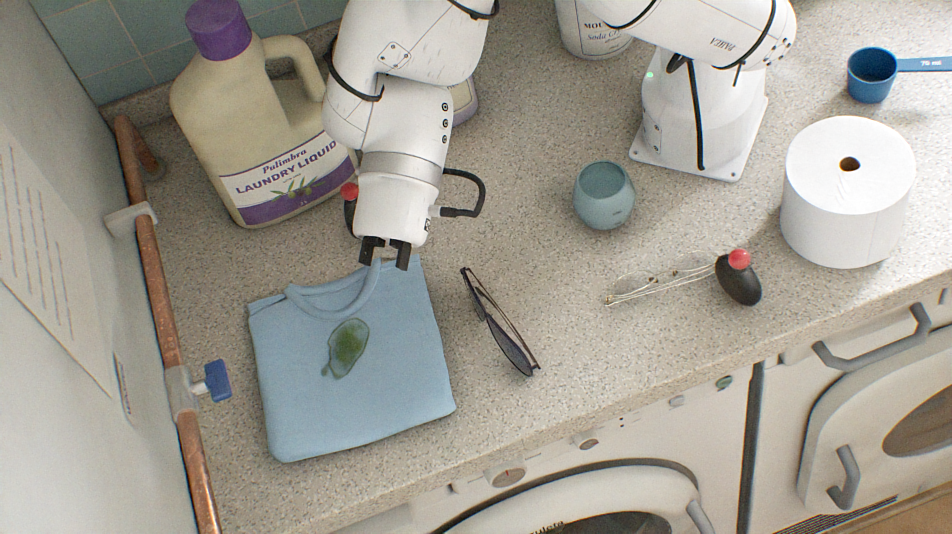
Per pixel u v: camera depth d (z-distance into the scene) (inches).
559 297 48.27
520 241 50.19
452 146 53.82
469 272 49.70
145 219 48.70
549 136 53.22
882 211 43.77
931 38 52.87
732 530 68.92
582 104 53.99
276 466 45.96
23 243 36.98
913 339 50.66
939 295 51.94
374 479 44.97
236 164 48.88
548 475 54.63
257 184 50.22
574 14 53.01
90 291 42.57
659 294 47.59
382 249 51.13
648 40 38.03
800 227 46.15
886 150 45.12
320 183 52.01
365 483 44.94
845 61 52.92
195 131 46.97
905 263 46.57
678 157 50.18
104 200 50.66
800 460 63.18
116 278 47.55
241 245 52.52
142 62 55.04
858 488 64.62
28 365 33.56
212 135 47.19
